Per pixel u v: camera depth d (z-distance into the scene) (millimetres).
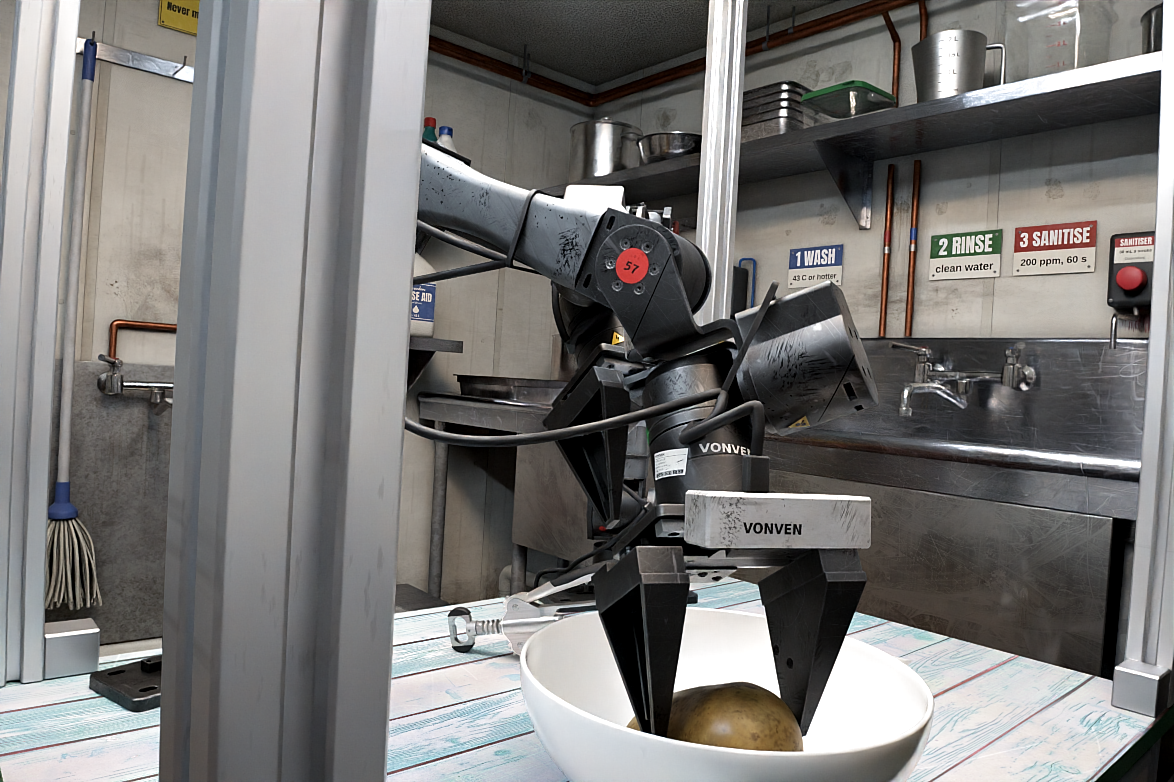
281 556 161
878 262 2062
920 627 1262
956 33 1696
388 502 176
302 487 173
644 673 413
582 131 2556
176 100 2023
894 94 2014
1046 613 1121
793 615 436
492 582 2748
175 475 178
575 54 2662
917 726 411
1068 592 1101
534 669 522
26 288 594
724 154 1105
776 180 2315
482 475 2700
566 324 638
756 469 380
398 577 2511
